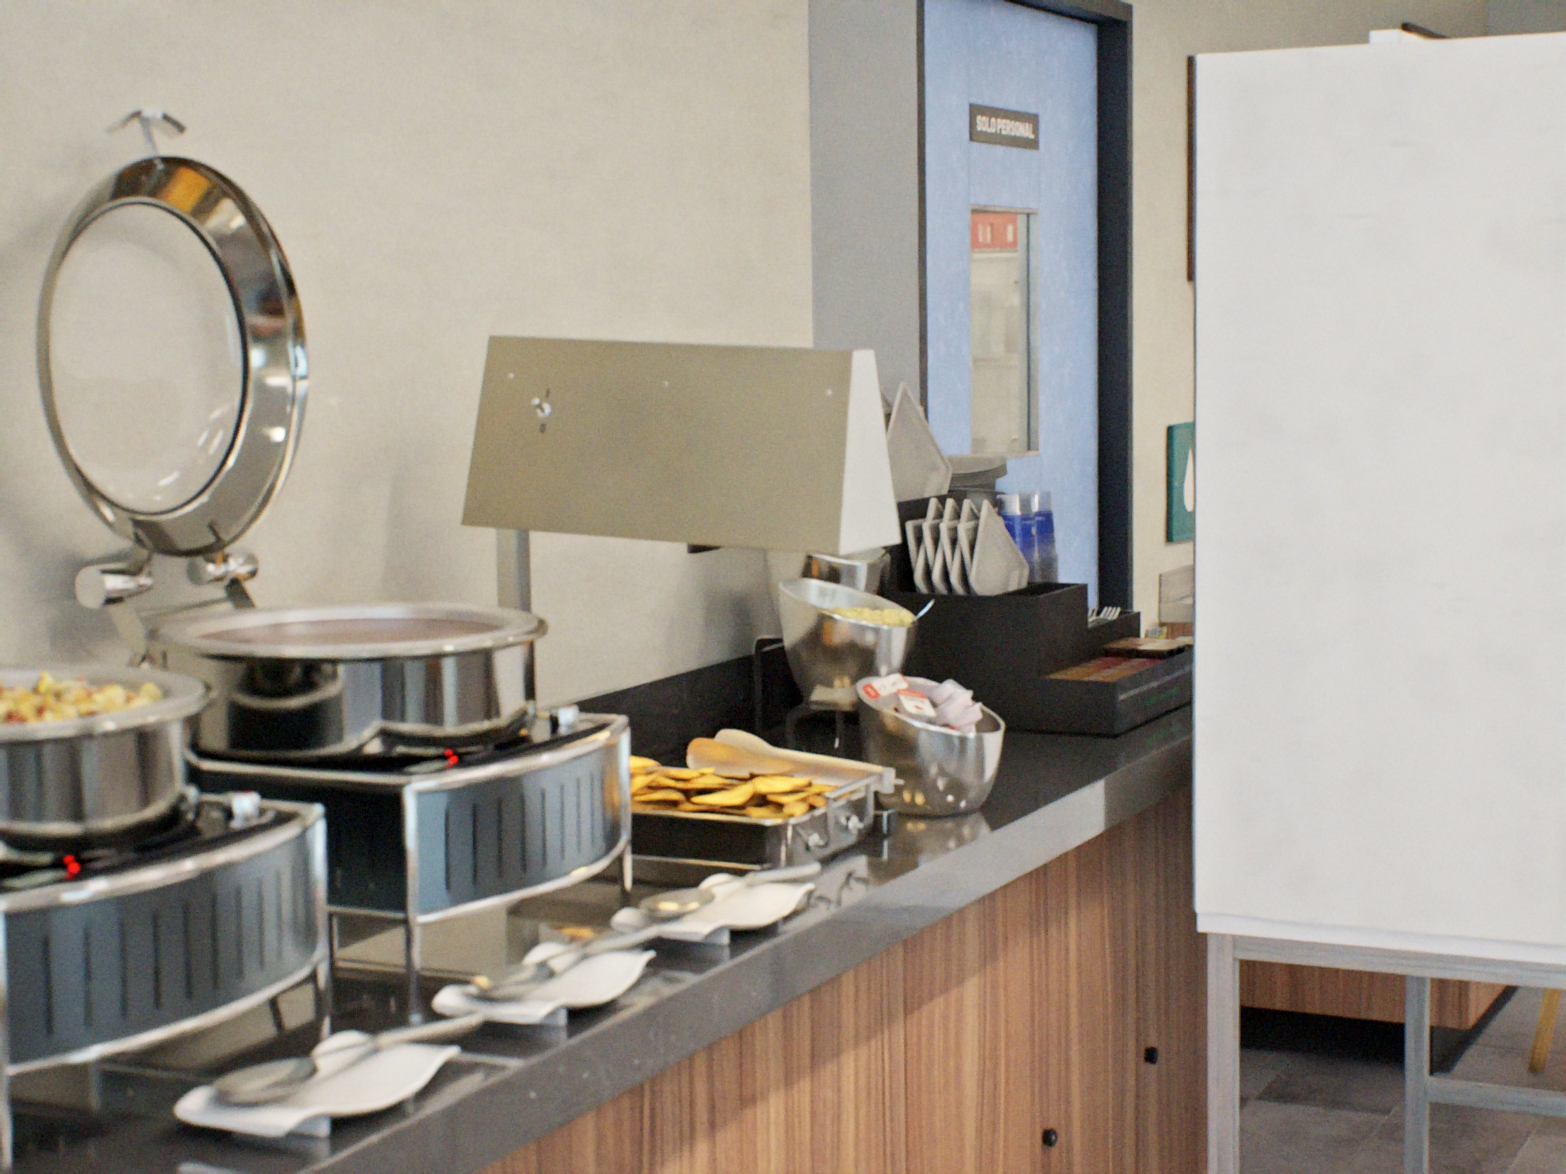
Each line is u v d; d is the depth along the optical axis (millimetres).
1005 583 3782
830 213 3950
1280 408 3306
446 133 3035
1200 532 3367
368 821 2226
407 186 2969
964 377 4594
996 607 3644
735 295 3692
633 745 3432
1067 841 3160
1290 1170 4703
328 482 2854
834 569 3458
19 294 2421
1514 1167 4704
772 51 3770
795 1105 2720
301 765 2295
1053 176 4951
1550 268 3147
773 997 2459
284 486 2784
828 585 3368
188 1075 2048
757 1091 2641
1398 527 3255
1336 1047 5474
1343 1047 5473
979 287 9554
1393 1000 5289
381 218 2926
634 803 2822
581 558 3337
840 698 3245
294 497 2801
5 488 2413
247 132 2710
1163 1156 3832
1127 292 5172
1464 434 3211
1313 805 3335
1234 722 3375
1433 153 3194
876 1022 2898
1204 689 3386
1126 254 5165
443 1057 1988
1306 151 3260
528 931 2507
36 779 1861
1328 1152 4800
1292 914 3361
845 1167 2837
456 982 2320
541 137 3220
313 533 2832
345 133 2861
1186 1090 3922
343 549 2882
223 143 2676
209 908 1912
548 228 3241
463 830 2246
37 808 1863
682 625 3583
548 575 3267
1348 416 3272
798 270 3868
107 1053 1833
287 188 2773
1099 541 5247
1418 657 3260
